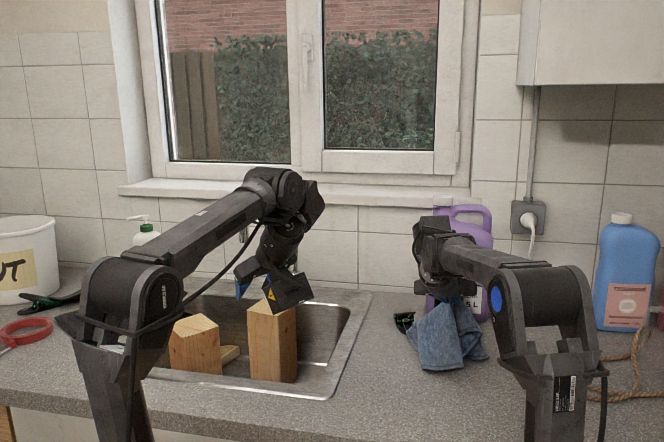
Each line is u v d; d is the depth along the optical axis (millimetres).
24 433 1063
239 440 890
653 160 1211
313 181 814
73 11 1448
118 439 517
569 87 1212
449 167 1423
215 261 1550
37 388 986
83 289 523
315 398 940
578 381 471
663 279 1273
